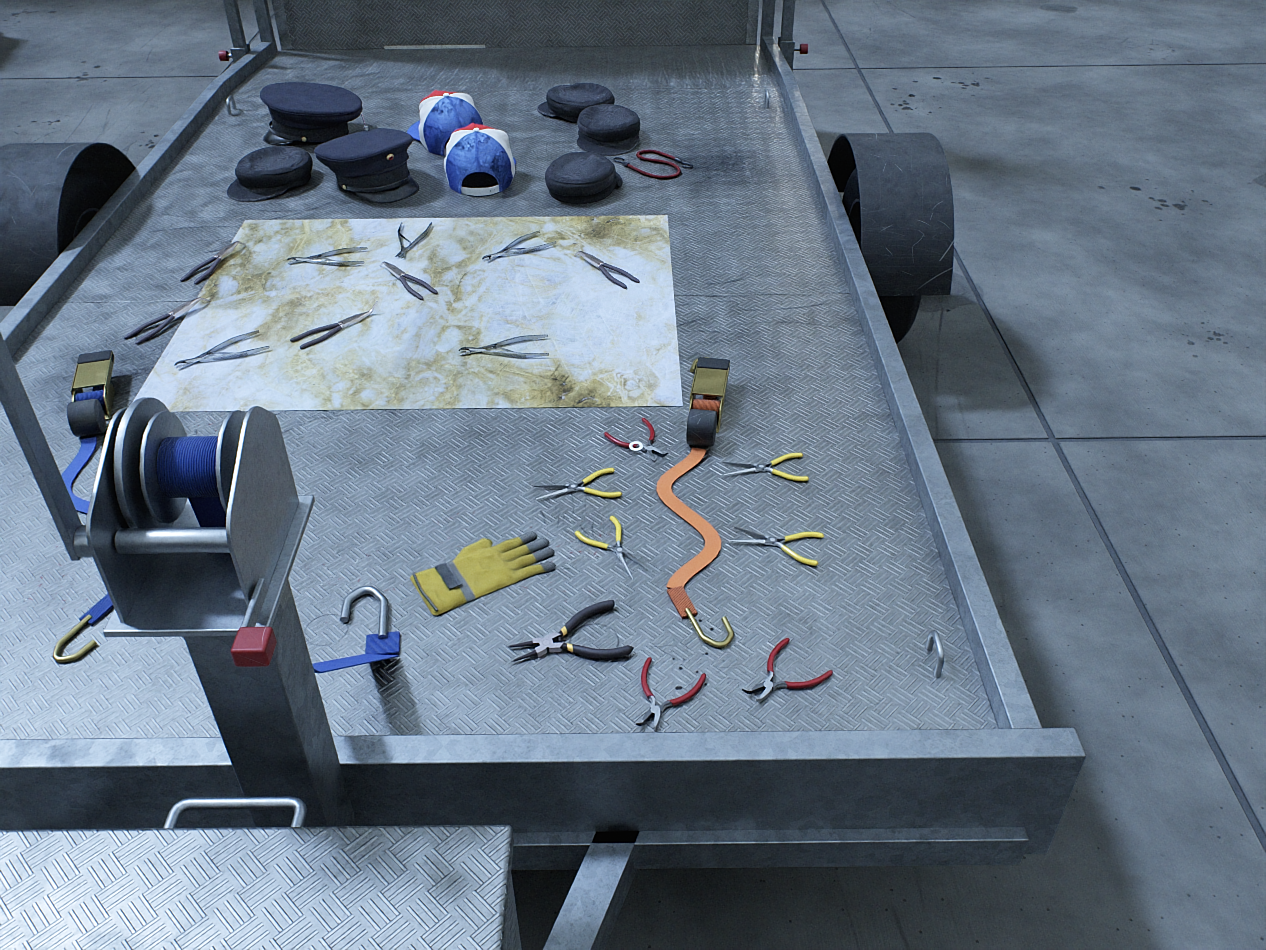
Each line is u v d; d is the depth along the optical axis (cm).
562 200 272.7
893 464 187.6
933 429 252.9
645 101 329.0
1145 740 182.8
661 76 350.7
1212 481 236.8
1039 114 410.3
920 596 162.4
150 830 100.9
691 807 130.8
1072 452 245.4
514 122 316.4
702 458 189.5
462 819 132.0
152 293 238.0
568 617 159.7
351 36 385.3
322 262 247.3
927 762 125.6
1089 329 287.3
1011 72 447.9
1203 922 157.3
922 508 178.3
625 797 129.4
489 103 329.0
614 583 165.2
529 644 154.6
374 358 215.9
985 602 155.7
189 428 198.1
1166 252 321.2
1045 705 188.8
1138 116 407.6
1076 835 168.7
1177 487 235.3
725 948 155.0
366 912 94.2
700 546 171.6
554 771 126.3
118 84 447.5
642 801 130.0
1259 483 236.1
